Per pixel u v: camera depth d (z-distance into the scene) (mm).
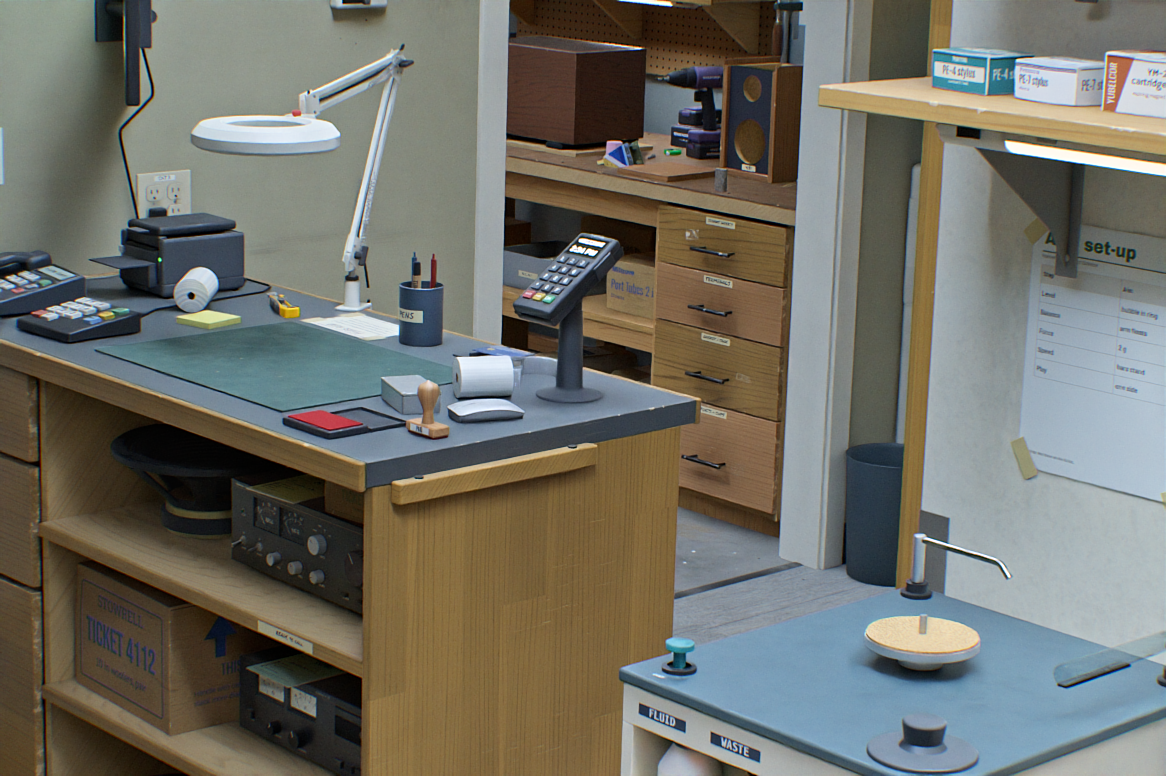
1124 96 2147
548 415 3636
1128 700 2215
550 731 3681
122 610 3969
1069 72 2185
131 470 4147
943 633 2286
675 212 6408
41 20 4407
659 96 7408
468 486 3451
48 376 3911
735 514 6485
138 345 3989
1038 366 2477
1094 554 2459
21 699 4161
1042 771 2100
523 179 6879
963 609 2454
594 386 3824
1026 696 2218
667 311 6477
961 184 2520
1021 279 2480
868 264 6047
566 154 6868
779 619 5745
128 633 3963
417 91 5007
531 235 7913
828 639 2353
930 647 2247
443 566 3477
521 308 3687
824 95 2292
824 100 2293
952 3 2537
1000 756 2075
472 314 5217
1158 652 2418
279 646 3936
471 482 3453
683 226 6393
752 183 6474
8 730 4208
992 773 2045
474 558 3514
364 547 3396
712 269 6337
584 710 3722
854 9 5821
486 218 5175
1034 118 2122
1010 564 2538
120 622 3979
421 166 5050
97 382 3806
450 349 4049
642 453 3703
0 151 4398
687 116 7060
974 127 2170
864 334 6086
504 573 3558
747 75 6521
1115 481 2426
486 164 5148
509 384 3714
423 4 4977
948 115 2189
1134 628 2435
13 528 4105
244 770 3774
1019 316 2488
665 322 6488
